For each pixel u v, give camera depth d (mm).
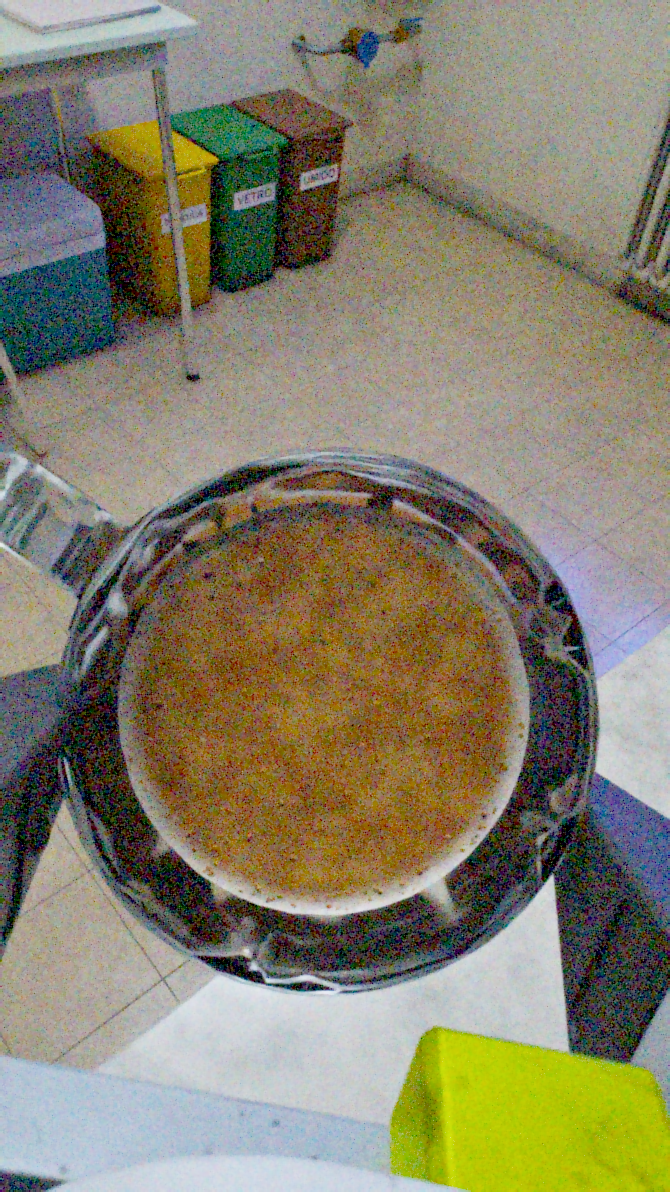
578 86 2466
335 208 2571
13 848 115
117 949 1270
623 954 116
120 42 1591
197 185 2210
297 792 152
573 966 129
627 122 2405
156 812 151
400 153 3012
